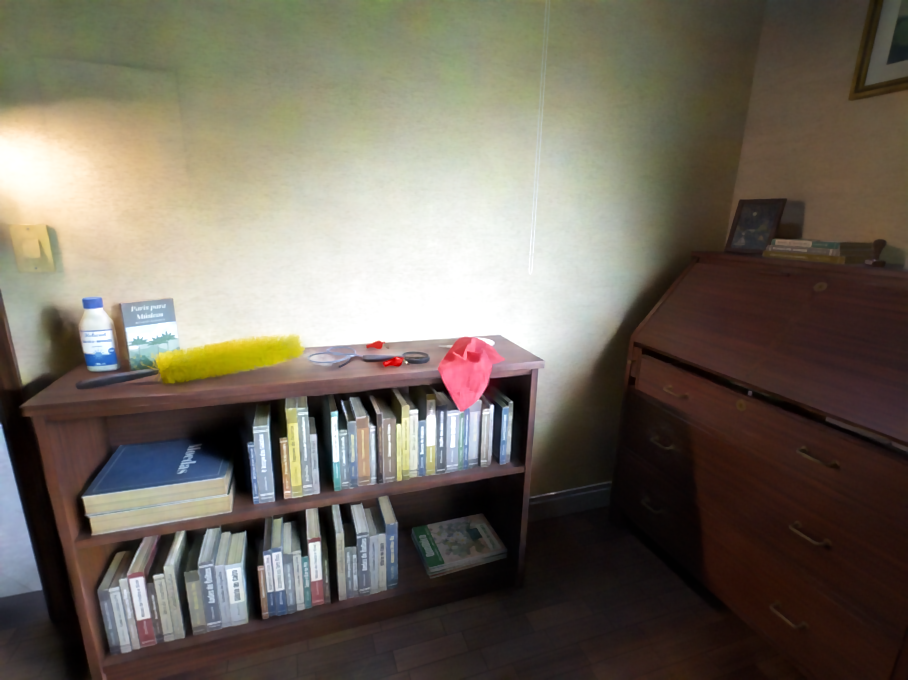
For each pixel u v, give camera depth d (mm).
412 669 1259
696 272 1652
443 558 1496
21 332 1183
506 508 1574
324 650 1308
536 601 1492
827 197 1497
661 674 1260
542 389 1752
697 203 1767
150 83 1141
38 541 1308
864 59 1364
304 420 1194
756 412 1249
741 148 1769
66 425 1061
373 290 1449
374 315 1470
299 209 1321
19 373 1198
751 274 1470
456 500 1722
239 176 1253
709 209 1793
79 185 1146
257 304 1349
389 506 1440
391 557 1386
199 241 1261
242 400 1099
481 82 1396
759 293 1405
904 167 1306
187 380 1107
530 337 1677
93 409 986
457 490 1712
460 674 1248
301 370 1198
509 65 1410
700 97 1654
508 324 1634
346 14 1238
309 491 1248
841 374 1100
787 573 1196
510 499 1538
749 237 1620
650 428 1635
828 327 1190
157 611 1198
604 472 1963
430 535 1603
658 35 1543
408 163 1386
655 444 1616
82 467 1123
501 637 1361
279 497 1237
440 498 1697
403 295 1484
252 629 1266
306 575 1308
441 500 1700
